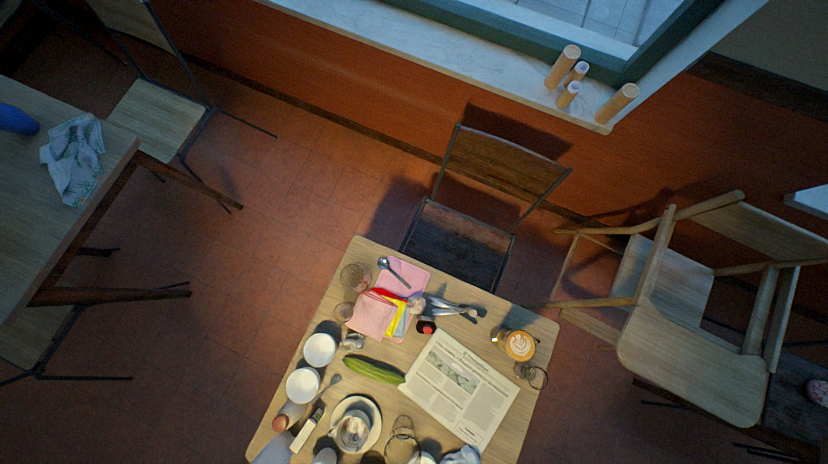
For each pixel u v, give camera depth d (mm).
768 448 1418
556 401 1462
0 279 851
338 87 1421
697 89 727
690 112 789
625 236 1569
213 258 1616
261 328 1536
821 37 547
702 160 916
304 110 1817
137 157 1016
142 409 1452
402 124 1488
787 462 1284
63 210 897
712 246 1325
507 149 865
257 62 1530
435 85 1116
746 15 571
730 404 794
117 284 1585
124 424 1438
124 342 1520
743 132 778
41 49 1912
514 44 968
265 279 1591
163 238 1640
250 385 1477
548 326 824
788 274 871
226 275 1596
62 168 924
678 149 916
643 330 835
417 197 1694
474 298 841
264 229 1652
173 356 1506
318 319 828
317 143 1768
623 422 1442
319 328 822
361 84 1316
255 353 1509
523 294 1575
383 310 810
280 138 1775
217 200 1544
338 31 1028
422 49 990
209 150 1757
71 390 1471
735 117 750
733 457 1410
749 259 1297
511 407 779
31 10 1838
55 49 1913
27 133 933
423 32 1005
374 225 1658
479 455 755
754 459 1408
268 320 1545
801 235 749
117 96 1837
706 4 674
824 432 1025
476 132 856
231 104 1825
